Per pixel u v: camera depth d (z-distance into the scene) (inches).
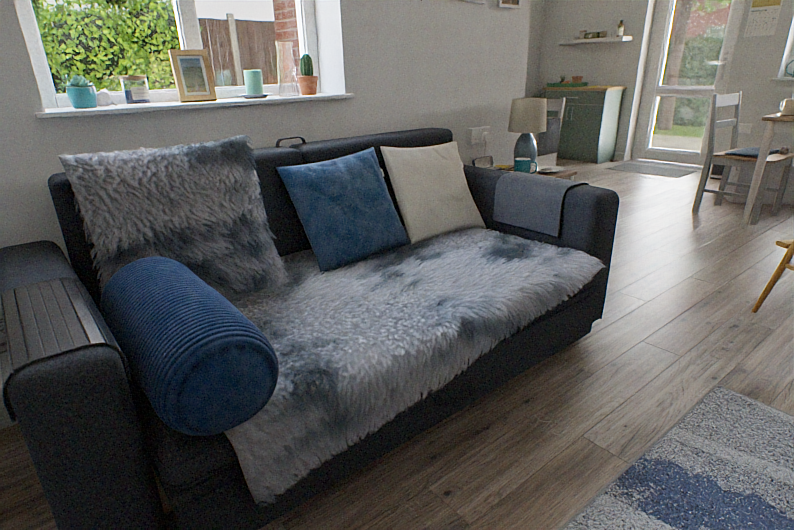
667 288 100.47
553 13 238.59
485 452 59.28
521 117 104.76
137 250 55.08
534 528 49.45
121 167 55.11
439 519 50.71
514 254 73.47
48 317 40.37
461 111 102.50
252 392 39.13
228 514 43.64
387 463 58.06
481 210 91.17
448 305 58.52
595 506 51.12
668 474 54.82
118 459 37.74
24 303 42.78
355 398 47.58
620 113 224.82
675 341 81.51
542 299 64.09
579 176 201.62
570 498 52.73
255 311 58.45
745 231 132.01
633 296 97.48
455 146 89.79
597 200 73.47
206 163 59.97
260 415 42.34
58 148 61.56
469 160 108.12
